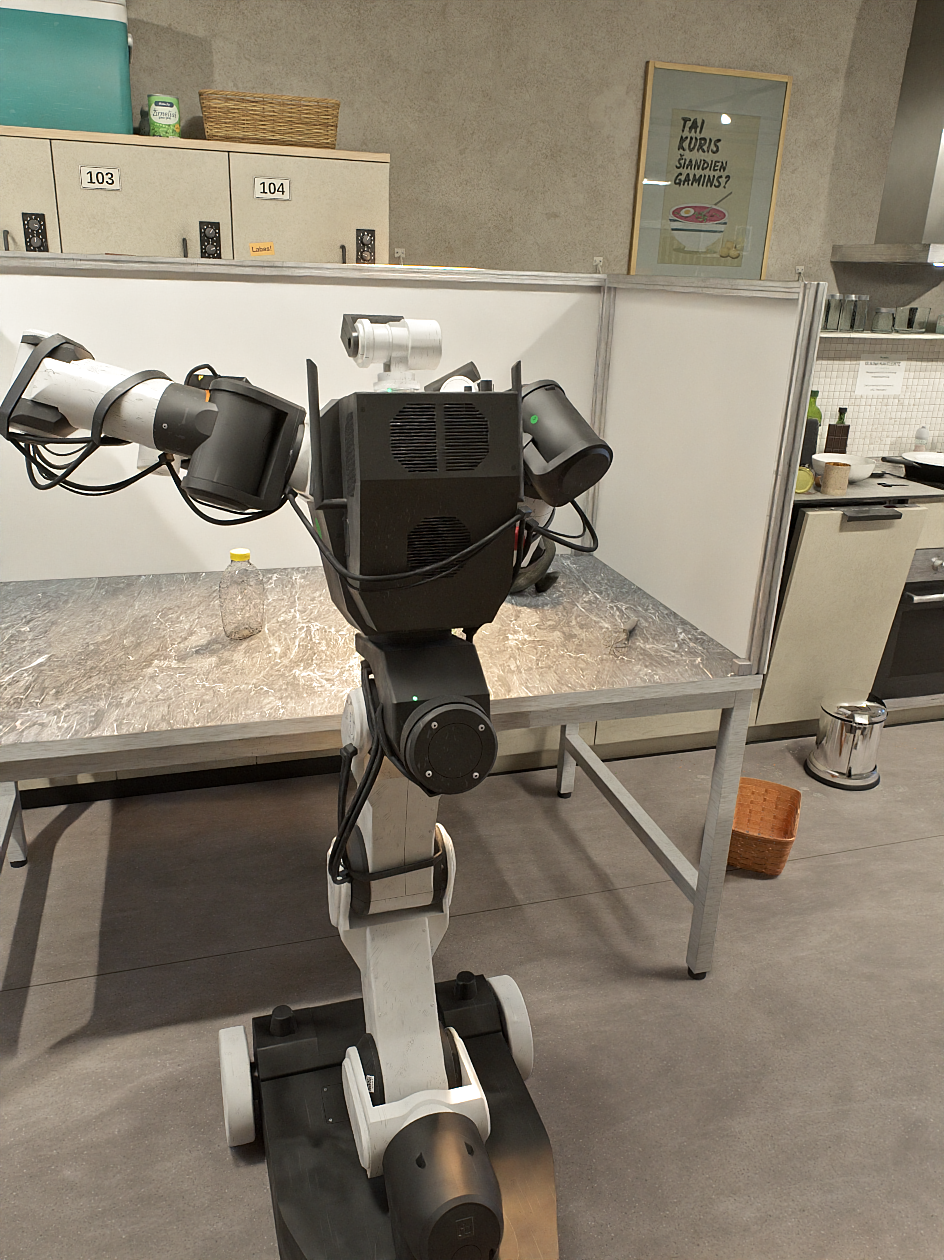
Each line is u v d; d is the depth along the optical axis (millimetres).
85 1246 1578
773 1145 1811
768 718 3271
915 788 3116
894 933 2416
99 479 2311
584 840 2760
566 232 3093
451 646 1251
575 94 2955
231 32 2632
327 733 1734
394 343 1272
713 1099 1907
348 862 1471
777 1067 1991
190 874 2540
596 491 2666
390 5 2723
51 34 2226
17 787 2494
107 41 2266
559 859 2667
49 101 2271
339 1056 1738
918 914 2492
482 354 2472
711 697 1954
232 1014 2075
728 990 2200
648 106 3010
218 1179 1702
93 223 2284
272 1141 1582
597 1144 1799
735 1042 2051
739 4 3007
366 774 1237
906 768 3243
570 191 3052
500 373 2502
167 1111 1833
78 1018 2048
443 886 1536
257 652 1969
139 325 2219
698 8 2975
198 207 2338
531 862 2648
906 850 2772
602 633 2145
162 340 2244
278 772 3012
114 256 2129
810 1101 1911
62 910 2382
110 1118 1814
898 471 3448
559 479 1305
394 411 1102
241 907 2419
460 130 2893
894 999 2192
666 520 2308
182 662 1906
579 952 2305
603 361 2541
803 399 1763
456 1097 1474
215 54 2639
